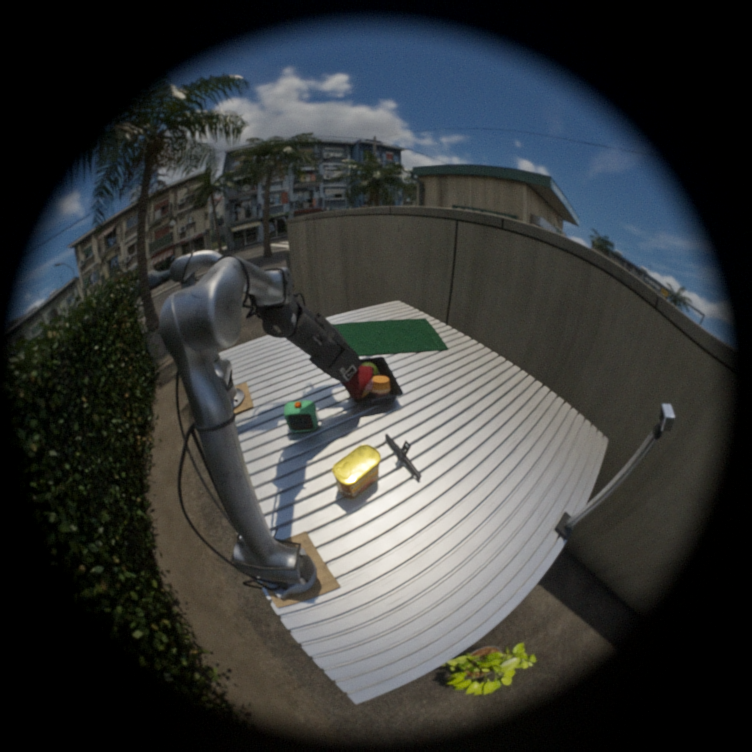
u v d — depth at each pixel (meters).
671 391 0.251
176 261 0.383
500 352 1.078
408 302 1.523
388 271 1.560
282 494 0.482
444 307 1.286
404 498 0.481
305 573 0.256
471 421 0.668
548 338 0.820
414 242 1.256
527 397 0.722
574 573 0.627
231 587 0.777
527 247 0.729
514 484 0.478
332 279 2.290
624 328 0.456
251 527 0.225
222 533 1.072
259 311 0.384
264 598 0.778
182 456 0.214
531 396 0.727
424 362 0.884
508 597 0.256
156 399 2.025
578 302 0.629
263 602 0.752
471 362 0.900
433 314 1.380
